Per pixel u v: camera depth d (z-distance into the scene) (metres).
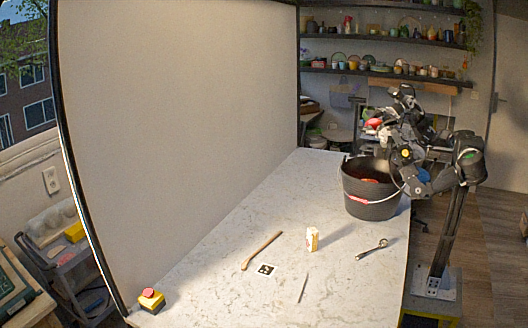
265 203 1.643
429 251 2.289
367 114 3.313
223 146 1.428
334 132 3.392
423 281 1.381
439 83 2.701
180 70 1.076
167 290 1.060
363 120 3.300
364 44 3.124
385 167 1.589
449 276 1.384
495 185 3.117
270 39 1.718
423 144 1.413
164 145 1.062
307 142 2.695
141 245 1.005
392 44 2.994
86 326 1.119
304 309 0.980
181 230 1.212
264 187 1.811
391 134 1.055
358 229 1.396
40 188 1.353
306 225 1.445
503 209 2.729
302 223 1.462
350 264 1.179
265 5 1.596
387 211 1.405
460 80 2.641
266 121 1.826
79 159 0.741
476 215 2.690
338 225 1.434
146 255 1.032
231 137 1.483
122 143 0.882
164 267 1.131
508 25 2.420
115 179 0.873
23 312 0.710
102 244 0.842
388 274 1.108
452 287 1.308
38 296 0.799
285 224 1.458
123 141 0.885
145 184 0.998
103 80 0.776
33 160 1.317
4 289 0.726
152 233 1.054
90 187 0.787
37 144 1.376
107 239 0.860
